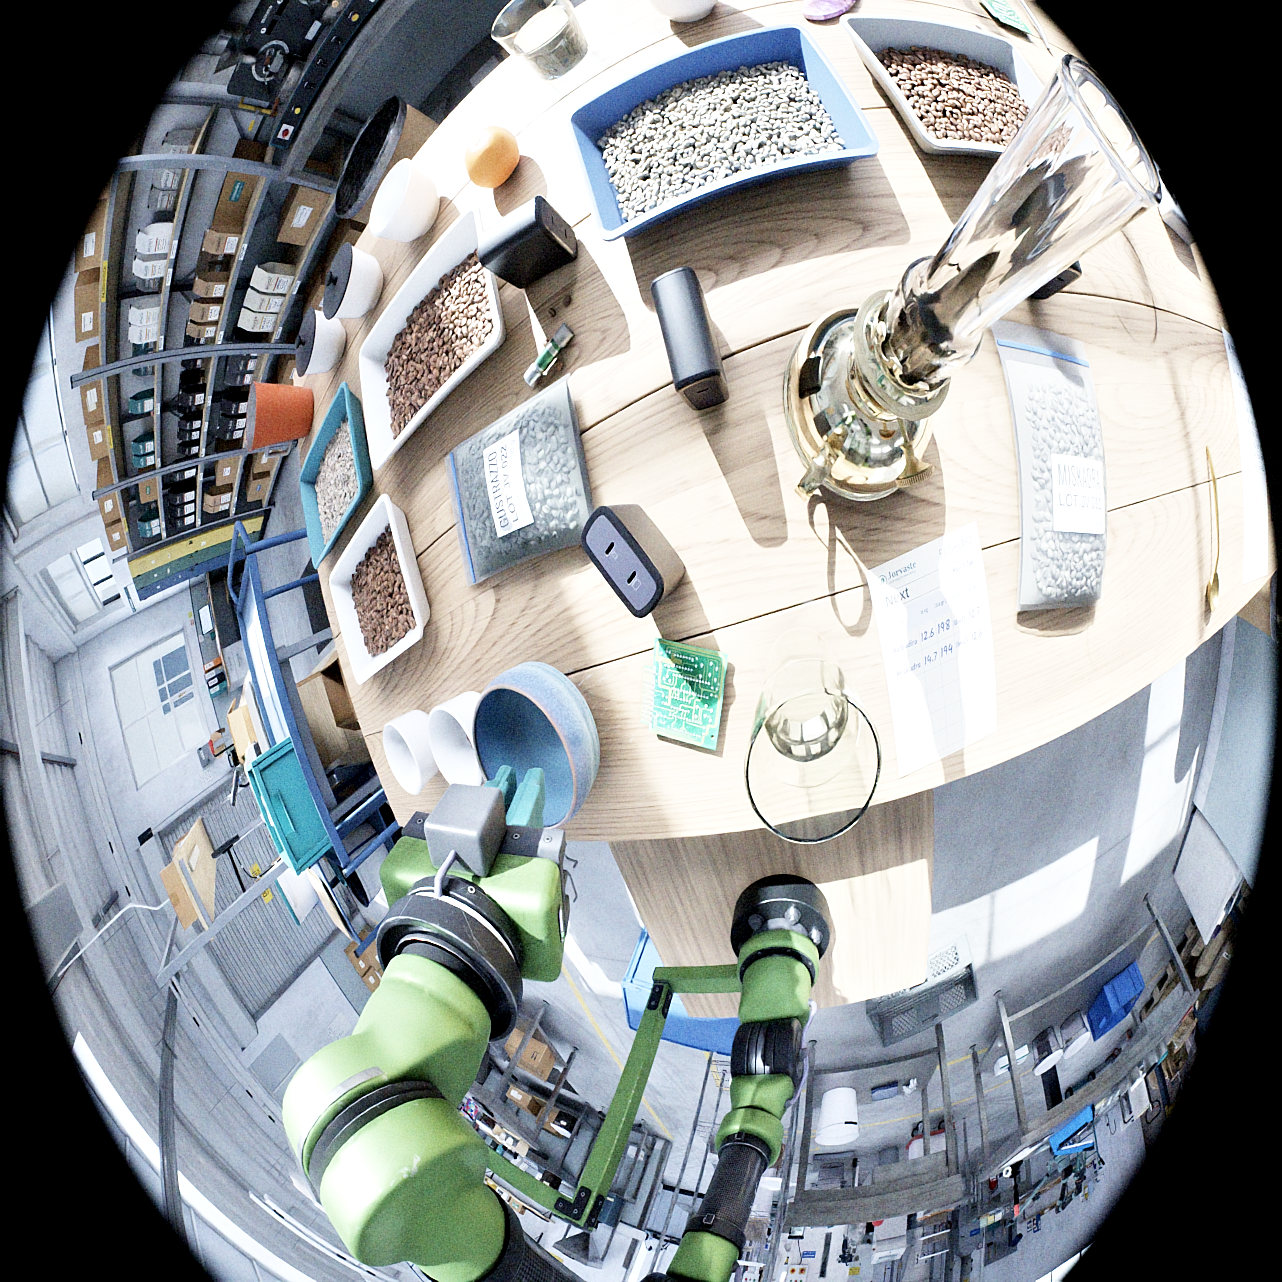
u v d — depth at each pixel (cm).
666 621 30.7
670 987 54.7
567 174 22.3
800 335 21.1
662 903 62.1
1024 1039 83.1
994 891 100.4
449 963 11.2
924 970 45.9
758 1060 32.6
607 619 32.6
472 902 13.2
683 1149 285.1
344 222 96.7
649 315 24.5
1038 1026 77.8
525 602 35.4
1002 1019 91.5
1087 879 73.1
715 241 21.0
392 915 11.3
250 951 248.7
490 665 39.3
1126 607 12.3
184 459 108.9
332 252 104.1
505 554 32.4
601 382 27.3
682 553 28.7
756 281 21.0
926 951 45.0
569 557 32.4
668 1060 213.3
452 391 32.4
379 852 151.3
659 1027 48.8
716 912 58.3
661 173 19.4
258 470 191.1
